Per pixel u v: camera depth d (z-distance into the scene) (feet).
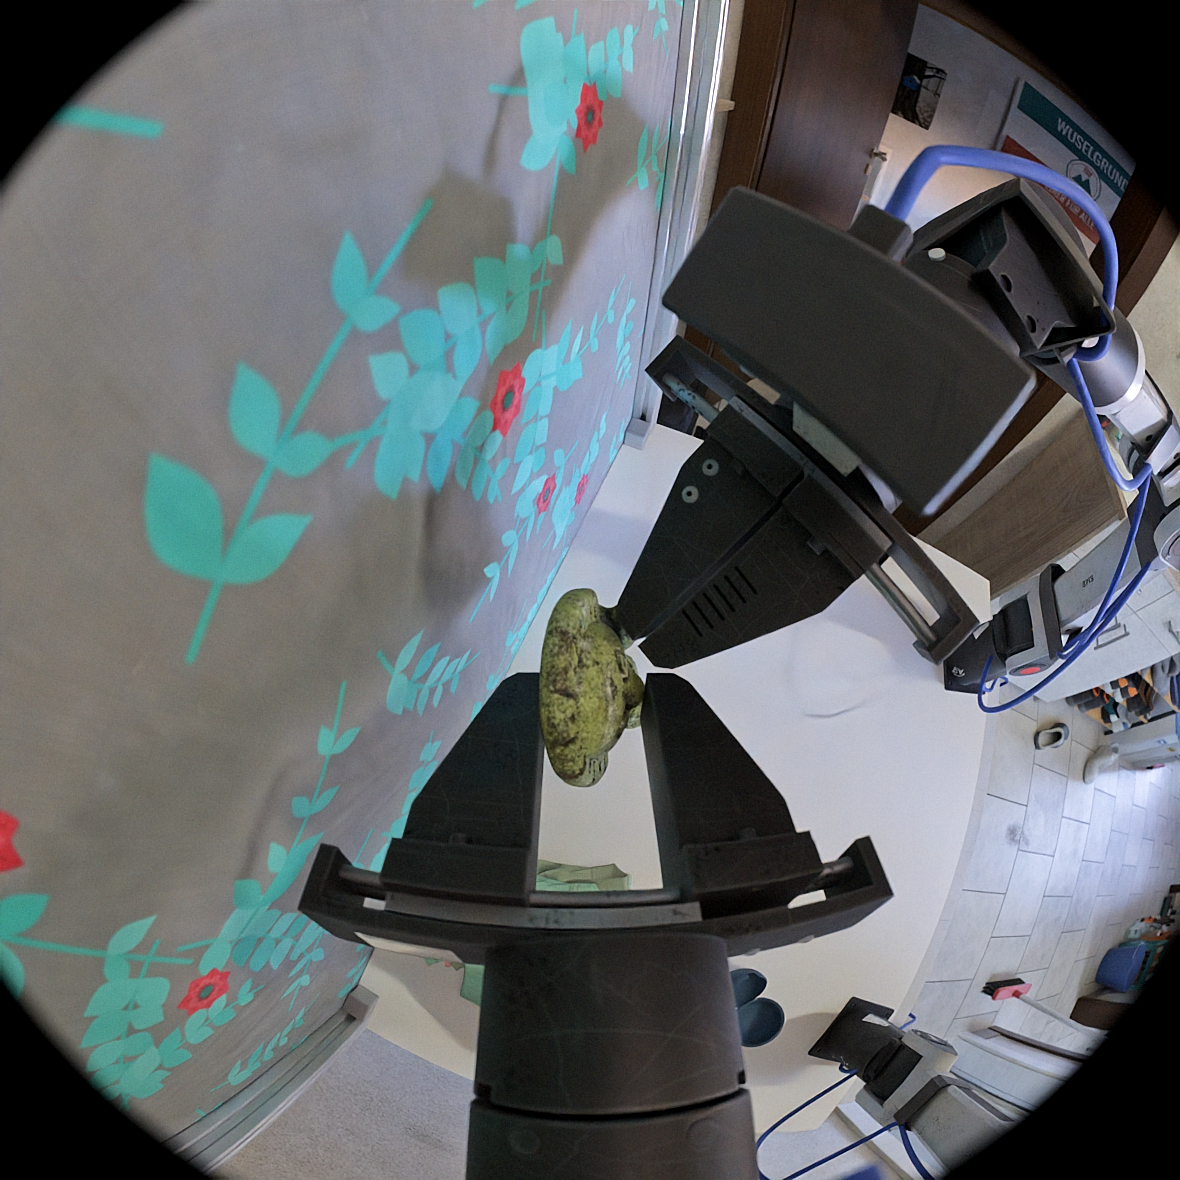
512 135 0.343
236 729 0.355
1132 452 0.394
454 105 0.248
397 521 0.538
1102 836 2.395
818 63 1.277
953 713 1.346
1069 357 0.244
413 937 0.234
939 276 0.280
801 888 0.275
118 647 0.203
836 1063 0.761
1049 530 2.055
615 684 0.475
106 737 0.194
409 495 0.541
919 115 3.822
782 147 2.012
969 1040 1.509
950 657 1.400
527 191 0.438
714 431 0.450
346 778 0.621
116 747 0.205
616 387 1.350
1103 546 0.624
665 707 0.456
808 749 1.329
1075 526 1.755
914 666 1.436
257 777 0.401
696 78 0.559
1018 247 0.198
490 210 0.401
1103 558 0.624
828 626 1.511
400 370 0.418
